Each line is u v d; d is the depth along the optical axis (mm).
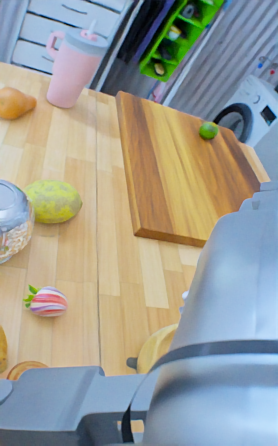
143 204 611
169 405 50
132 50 1755
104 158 703
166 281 552
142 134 780
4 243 381
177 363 57
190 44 1767
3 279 431
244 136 2066
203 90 2484
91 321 447
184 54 1808
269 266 65
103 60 2231
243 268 68
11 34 2008
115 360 424
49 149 646
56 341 407
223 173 824
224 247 78
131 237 585
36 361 374
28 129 659
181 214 640
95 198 611
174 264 586
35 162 605
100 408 67
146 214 596
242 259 70
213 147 900
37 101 740
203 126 881
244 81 2246
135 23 1608
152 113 879
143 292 517
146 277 540
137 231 578
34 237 497
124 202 638
